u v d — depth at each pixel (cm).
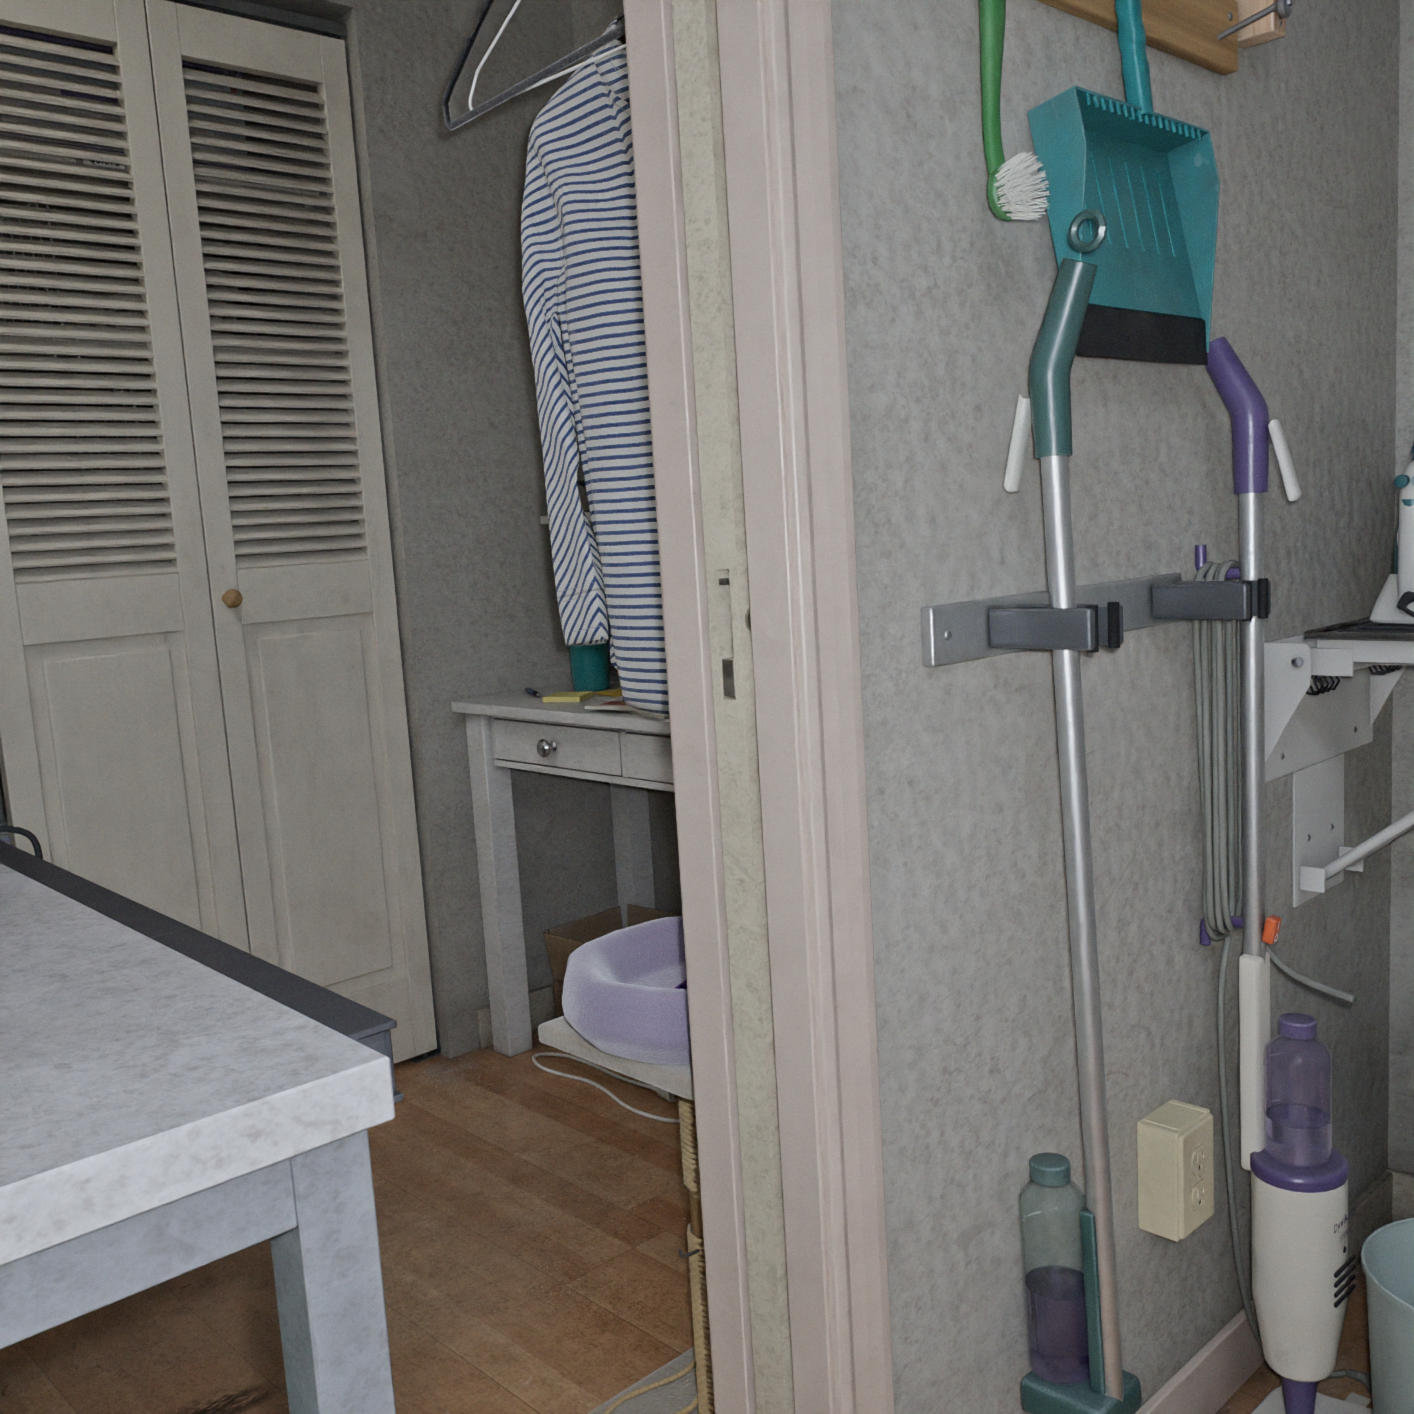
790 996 106.3
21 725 221.6
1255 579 136.3
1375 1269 137.6
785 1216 110.3
